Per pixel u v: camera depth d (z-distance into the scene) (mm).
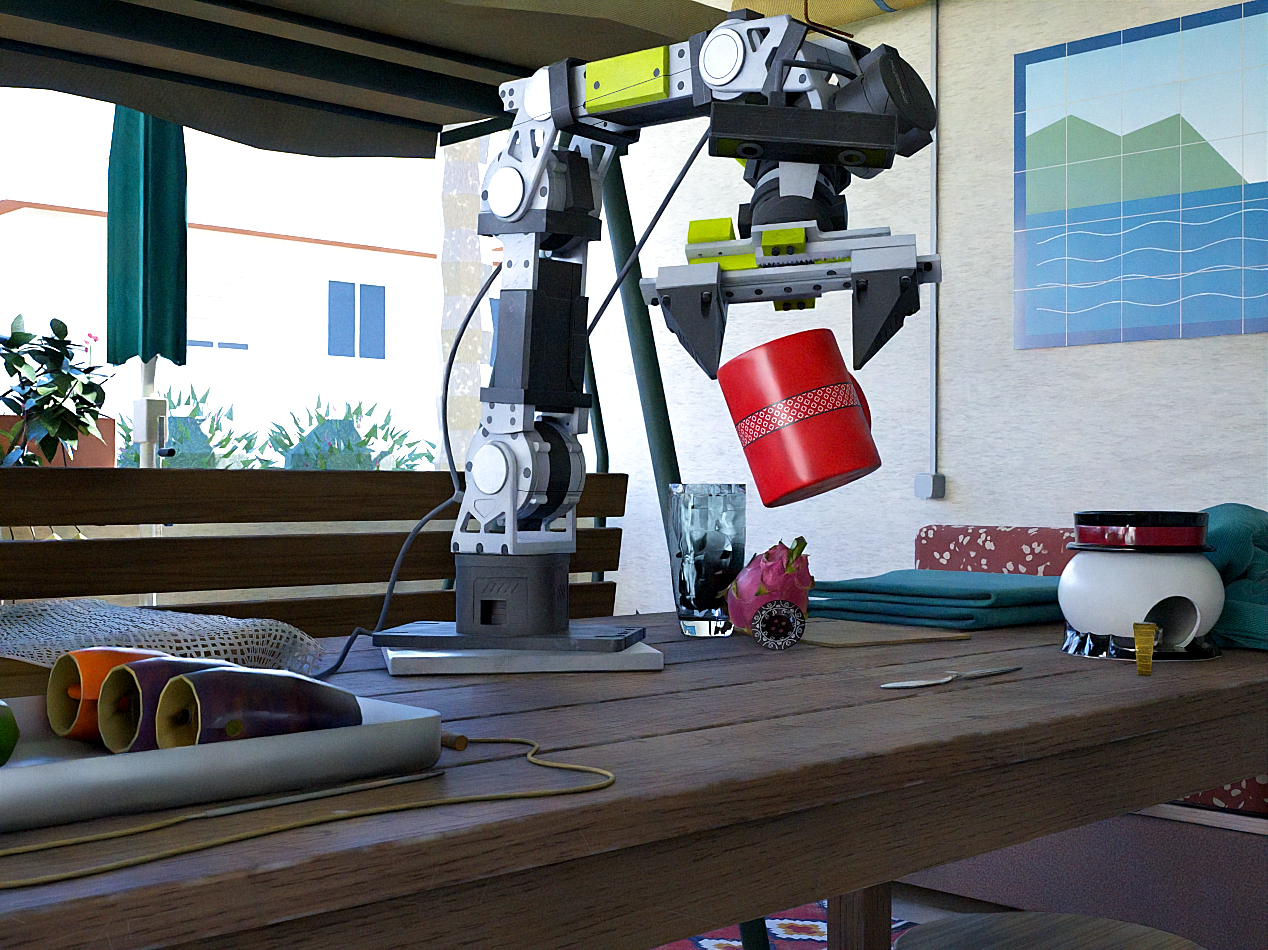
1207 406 3583
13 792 656
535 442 1274
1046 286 3881
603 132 1256
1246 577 1478
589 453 5121
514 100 1284
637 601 4953
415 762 799
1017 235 3942
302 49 2033
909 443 4191
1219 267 3555
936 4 4121
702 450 4749
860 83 1064
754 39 1118
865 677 1206
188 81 2392
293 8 2064
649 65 1178
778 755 855
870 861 938
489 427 1292
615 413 5031
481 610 1316
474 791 752
